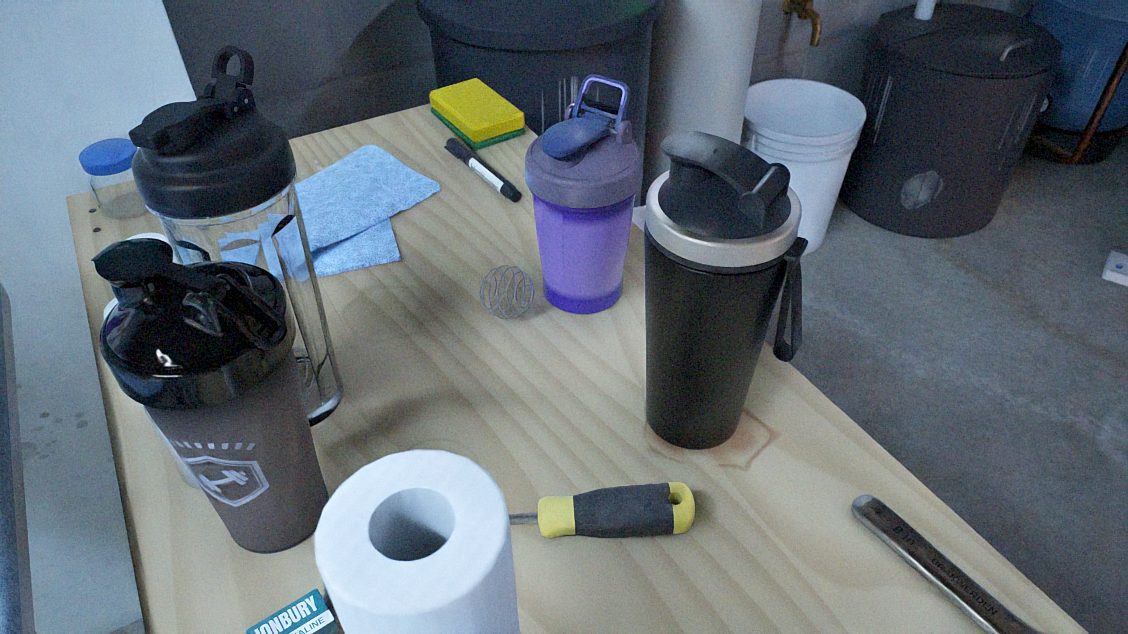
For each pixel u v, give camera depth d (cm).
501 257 76.1
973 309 190.5
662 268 48.0
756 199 44.2
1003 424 163.7
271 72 140.8
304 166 88.8
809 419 60.8
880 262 204.3
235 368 40.1
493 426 60.4
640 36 126.9
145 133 42.6
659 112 164.2
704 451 58.5
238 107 47.4
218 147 44.7
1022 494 150.8
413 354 66.3
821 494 55.6
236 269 40.6
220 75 47.7
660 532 52.0
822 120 205.2
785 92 204.3
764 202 44.1
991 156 194.7
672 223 46.0
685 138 47.4
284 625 46.8
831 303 192.4
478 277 73.9
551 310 70.3
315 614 47.3
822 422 60.5
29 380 98.3
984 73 180.1
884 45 192.2
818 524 53.8
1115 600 134.6
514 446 58.9
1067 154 218.7
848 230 214.9
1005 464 156.0
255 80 140.2
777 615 49.0
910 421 164.4
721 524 53.8
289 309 43.8
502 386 63.5
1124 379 173.0
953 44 191.9
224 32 133.0
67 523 113.9
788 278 48.1
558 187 60.1
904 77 190.2
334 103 150.1
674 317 49.8
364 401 62.4
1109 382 172.4
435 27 122.3
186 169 44.5
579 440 59.3
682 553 52.2
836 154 185.6
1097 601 134.5
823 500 55.2
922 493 55.6
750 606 49.4
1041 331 184.6
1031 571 138.7
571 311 69.5
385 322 69.3
